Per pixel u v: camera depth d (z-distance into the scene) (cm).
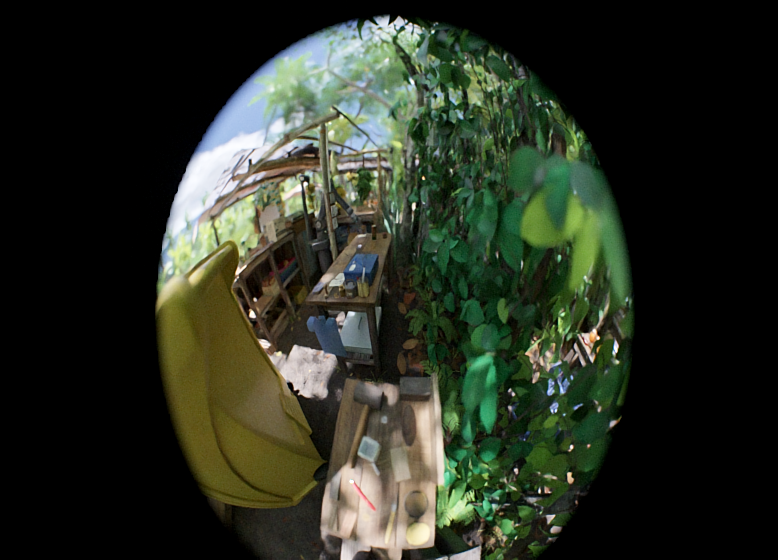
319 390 118.7
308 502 51.0
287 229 164.0
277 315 176.7
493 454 38.5
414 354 150.0
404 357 147.3
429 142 166.0
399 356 144.2
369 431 49.8
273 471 30.0
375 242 147.9
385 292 223.3
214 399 11.0
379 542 19.6
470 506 46.1
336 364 135.0
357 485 34.9
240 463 15.1
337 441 45.6
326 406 109.4
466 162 89.1
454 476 55.3
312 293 84.8
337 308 87.1
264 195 88.3
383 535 21.9
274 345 140.3
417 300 211.3
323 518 22.8
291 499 41.6
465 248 82.6
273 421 43.0
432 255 139.1
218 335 23.6
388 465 41.1
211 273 15.2
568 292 29.1
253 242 743.9
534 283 34.9
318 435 91.1
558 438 19.4
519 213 26.5
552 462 13.1
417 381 57.9
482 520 39.8
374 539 20.4
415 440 47.5
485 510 29.3
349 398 58.8
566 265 22.8
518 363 43.6
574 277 9.0
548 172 8.4
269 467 28.0
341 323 178.5
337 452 42.6
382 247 136.2
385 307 200.2
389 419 53.5
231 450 12.9
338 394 118.4
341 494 31.5
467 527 39.8
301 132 53.6
